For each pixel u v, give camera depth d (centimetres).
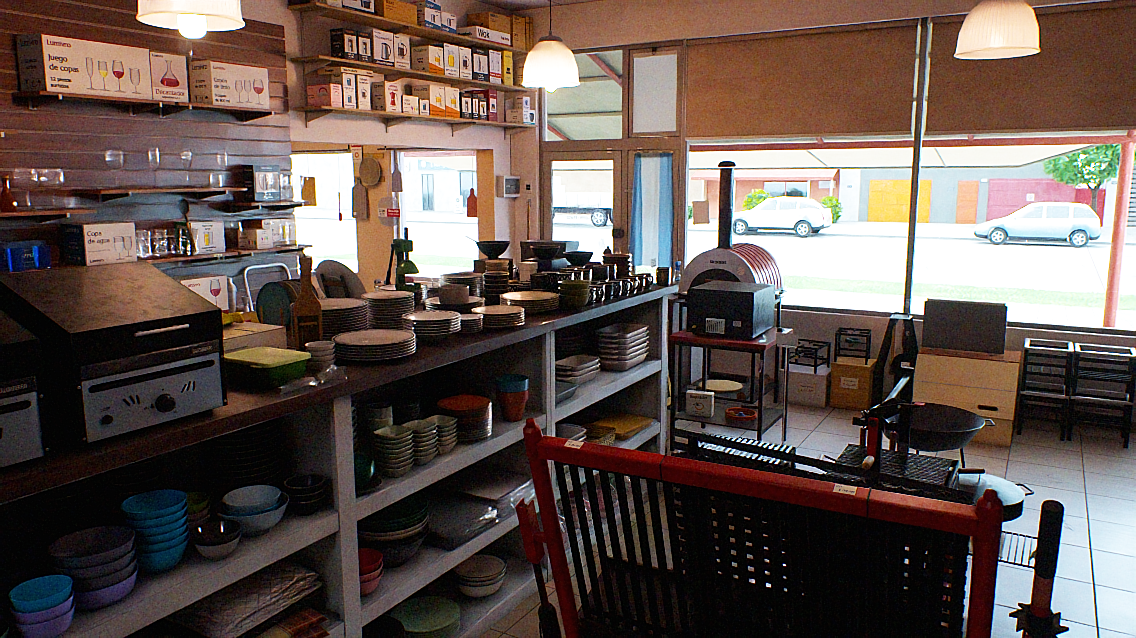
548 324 338.0
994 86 581.6
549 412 352.1
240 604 232.9
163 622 237.6
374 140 627.6
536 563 178.1
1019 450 532.9
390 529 279.1
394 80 627.3
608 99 898.2
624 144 735.8
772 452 155.5
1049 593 125.7
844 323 656.1
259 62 530.4
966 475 358.9
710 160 1106.3
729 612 163.2
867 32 618.8
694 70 690.1
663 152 718.5
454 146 711.2
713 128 688.4
